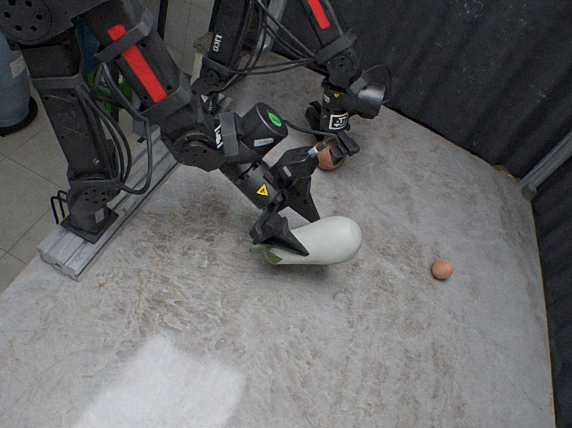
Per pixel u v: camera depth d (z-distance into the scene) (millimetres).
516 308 833
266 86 1055
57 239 558
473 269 865
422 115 1202
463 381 670
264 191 547
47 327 506
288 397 562
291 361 599
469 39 984
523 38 911
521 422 650
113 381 495
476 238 940
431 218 928
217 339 584
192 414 503
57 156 1722
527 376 722
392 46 1085
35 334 493
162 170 702
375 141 1054
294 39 632
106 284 577
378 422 577
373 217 863
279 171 527
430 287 788
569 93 979
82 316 534
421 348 689
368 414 581
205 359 559
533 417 664
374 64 1133
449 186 1040
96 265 590
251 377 564
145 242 646
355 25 1082
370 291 734
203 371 546
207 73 729
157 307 584
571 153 1029
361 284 737
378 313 708
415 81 1133
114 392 486
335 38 627
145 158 707
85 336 518
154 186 704
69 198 516
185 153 478
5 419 418
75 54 360
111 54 349
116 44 342
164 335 560
